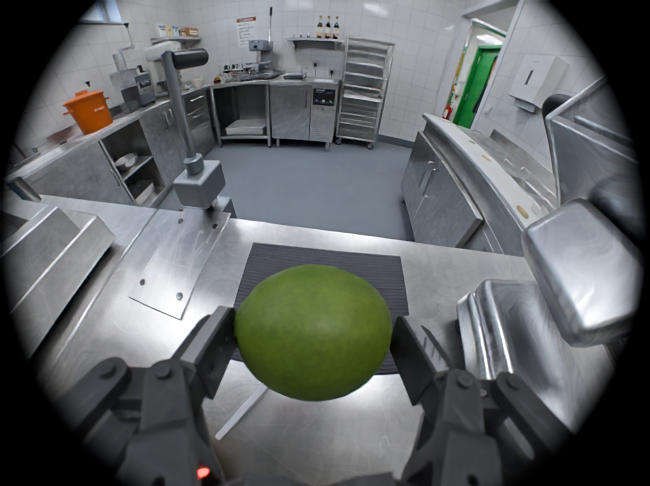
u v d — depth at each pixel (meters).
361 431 0.141
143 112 1.112
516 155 0.975
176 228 0.297
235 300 0.230
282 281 0.073
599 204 0.068
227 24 1.671
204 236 0.292
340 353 0.057
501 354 0.121
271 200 1.742
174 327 0.194
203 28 1.674
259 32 1.785
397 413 0.153
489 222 0.652
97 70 0.907
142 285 0.219
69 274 0.167
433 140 1.204
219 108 2.608
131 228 0.292
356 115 2.627
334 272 0.081
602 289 0.054
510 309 0.143
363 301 0.070
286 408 0.155
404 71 2.022
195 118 1.834
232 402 0.151
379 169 2.252
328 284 0.072
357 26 1.676
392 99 2.356
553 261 0.085
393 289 0.257
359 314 0.065
